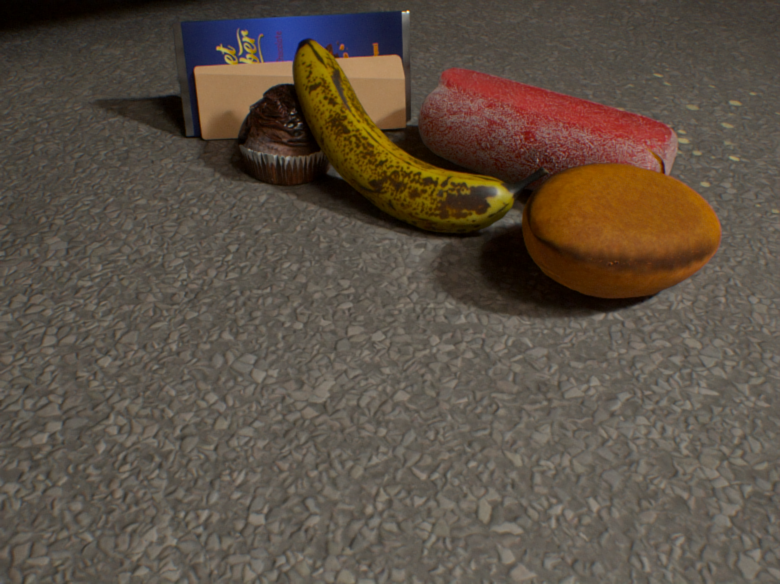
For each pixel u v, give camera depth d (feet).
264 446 1.202
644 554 1.069
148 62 2.303
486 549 1.071
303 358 1.353
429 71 2.289
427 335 1.404
